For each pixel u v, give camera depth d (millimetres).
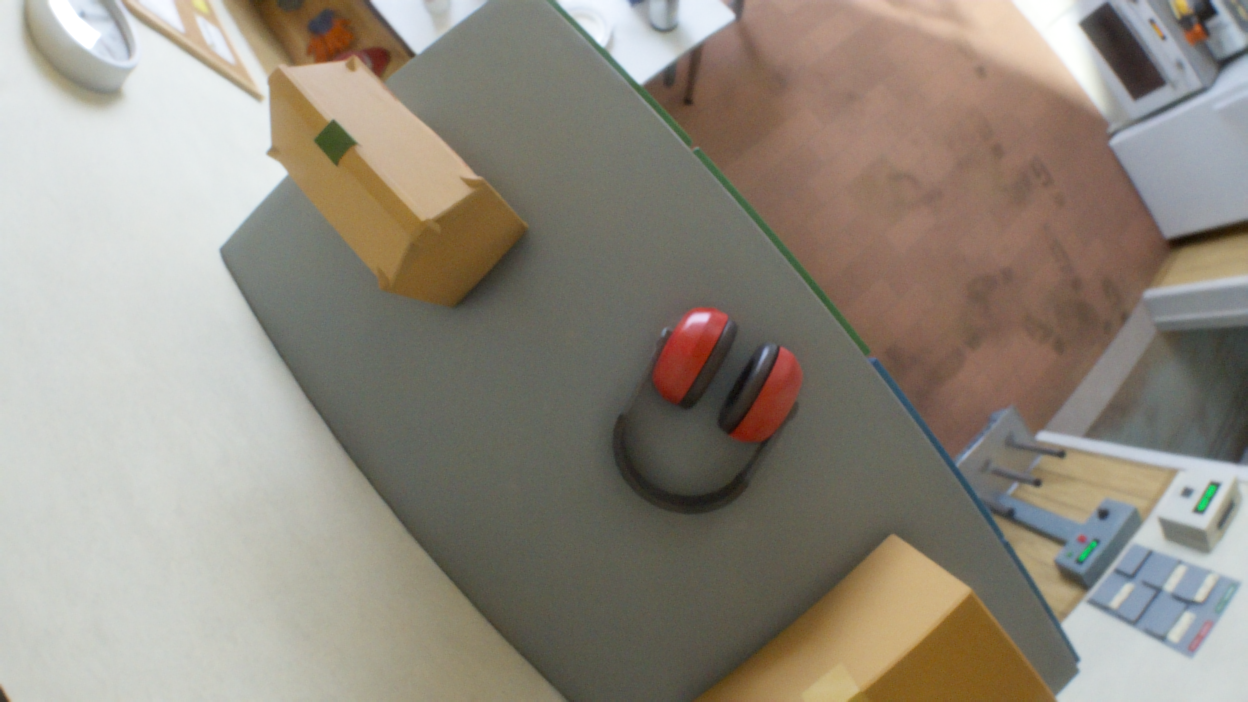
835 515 658
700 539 657
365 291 667
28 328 273
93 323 363
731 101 2504
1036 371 2464
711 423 662
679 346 593
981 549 657
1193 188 2044
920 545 657
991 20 2530
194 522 358
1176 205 2230
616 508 658
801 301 667
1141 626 1127
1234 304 1800
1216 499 1098
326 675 369
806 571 656
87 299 368
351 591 482
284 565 424
